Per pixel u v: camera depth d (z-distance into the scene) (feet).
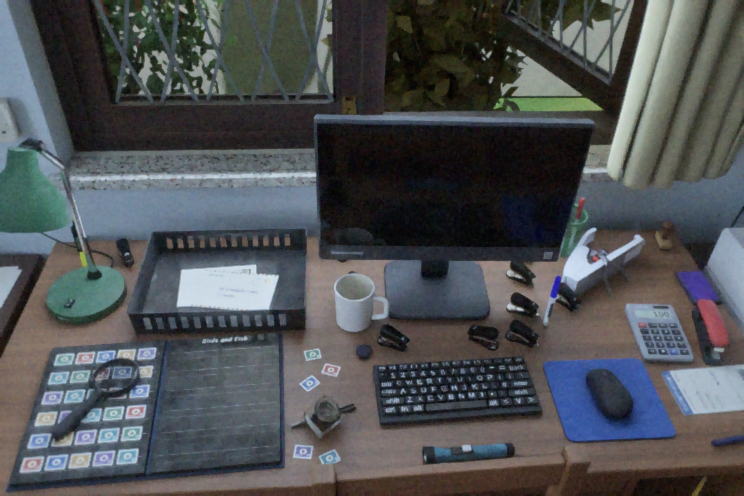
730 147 4.577
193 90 4.832
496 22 6.534
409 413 3.824
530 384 3.993
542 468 3.219
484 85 9.286
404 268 4.804
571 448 3.237
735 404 3.984
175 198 5.016
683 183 5.249
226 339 4.234
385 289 4.639
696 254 5.333
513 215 4.206
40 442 3.612
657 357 4.211
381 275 4.798
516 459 3.220
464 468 3.175
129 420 3.737
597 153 5.203
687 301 4.672
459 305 4.527
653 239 5.205
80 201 4.976
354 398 3.954
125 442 3.628
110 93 4.821
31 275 5.050
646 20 4.065
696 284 4.752
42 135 4.596
